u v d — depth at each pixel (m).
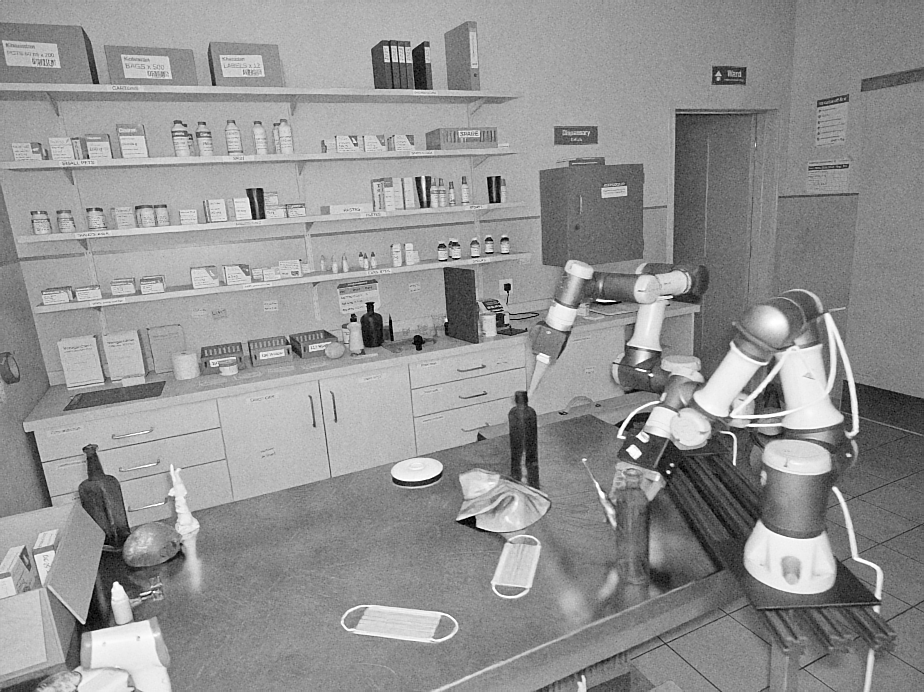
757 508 1.169
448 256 3.190
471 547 1.144
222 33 2.549
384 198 2.787
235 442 2.409
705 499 1.263
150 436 2.270
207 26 2.521
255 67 2.432
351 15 2.755
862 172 3.646
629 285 1.305
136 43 2.427
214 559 1.161
